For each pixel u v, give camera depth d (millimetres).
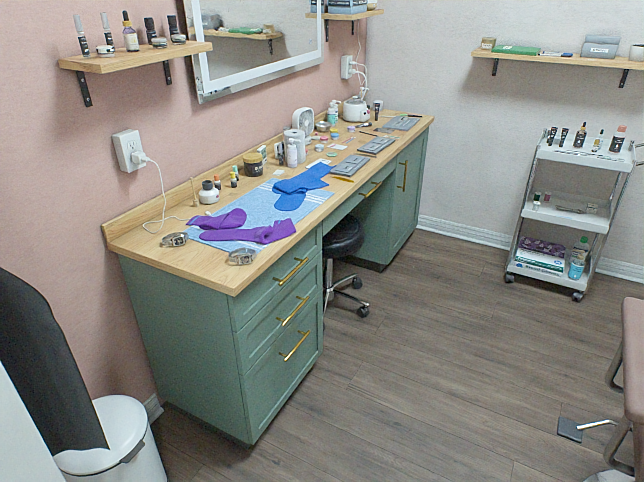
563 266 2403
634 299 1237
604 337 2166
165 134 1498
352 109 2399
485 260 2731
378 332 2197
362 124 2367
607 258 2586
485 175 2703
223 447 1674
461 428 1742
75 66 1107
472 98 2532
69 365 940
